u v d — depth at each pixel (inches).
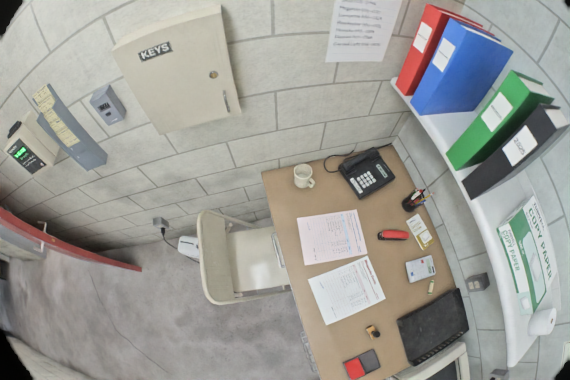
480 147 14.41
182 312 53.42
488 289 24.04
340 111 33.47
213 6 14.52
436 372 23.29
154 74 16.19
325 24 19.47
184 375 43.12
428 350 26.66
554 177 12.31
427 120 21.36
